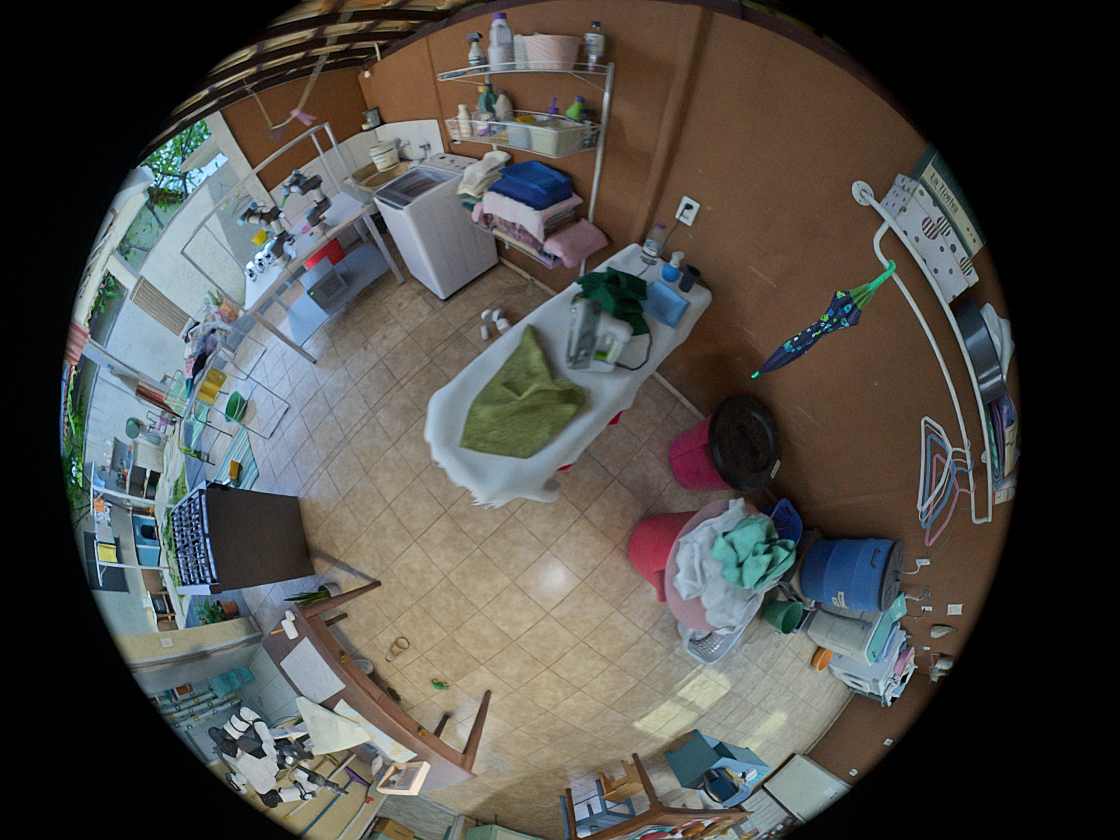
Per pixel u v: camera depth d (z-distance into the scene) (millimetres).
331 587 1281
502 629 1340
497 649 1295
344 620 1289
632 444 1680
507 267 2139
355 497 1571
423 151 1421
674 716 1044
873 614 534
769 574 553
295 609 666
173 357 1408
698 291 955
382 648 1247
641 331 881
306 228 1267
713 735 895
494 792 749
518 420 790
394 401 1776
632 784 616
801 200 393
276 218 861
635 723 1055
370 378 1835
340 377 1846
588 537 1515
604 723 1074
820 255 471
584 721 1090
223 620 882
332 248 1933
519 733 1053
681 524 985
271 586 1292
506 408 772
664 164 657
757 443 1046
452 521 1543
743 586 636
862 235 279
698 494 1575
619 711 1108
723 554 663
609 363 801
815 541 1138
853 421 684
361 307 2062
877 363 465
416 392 1794
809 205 382
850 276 411
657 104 453
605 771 862
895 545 456
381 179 1637
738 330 1018
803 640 1105
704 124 423
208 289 1569
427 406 1762
